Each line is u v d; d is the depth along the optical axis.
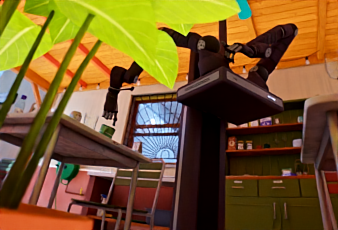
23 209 0.498
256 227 2.163
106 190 3.254
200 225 0.969
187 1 0.584
